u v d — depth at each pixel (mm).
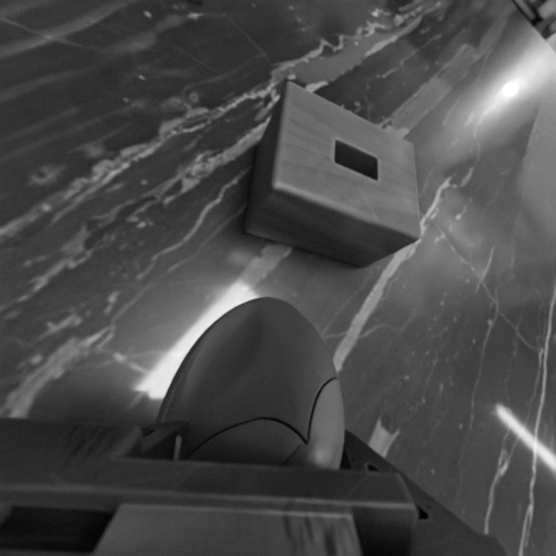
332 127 154
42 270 124
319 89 239
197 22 205
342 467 99
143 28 185
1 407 107
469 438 193
